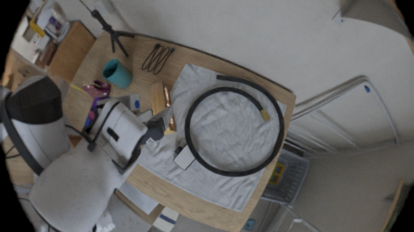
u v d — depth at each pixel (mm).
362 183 311
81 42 569
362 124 306
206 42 416
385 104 146
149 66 445
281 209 929
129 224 346
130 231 336
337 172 573
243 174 354
